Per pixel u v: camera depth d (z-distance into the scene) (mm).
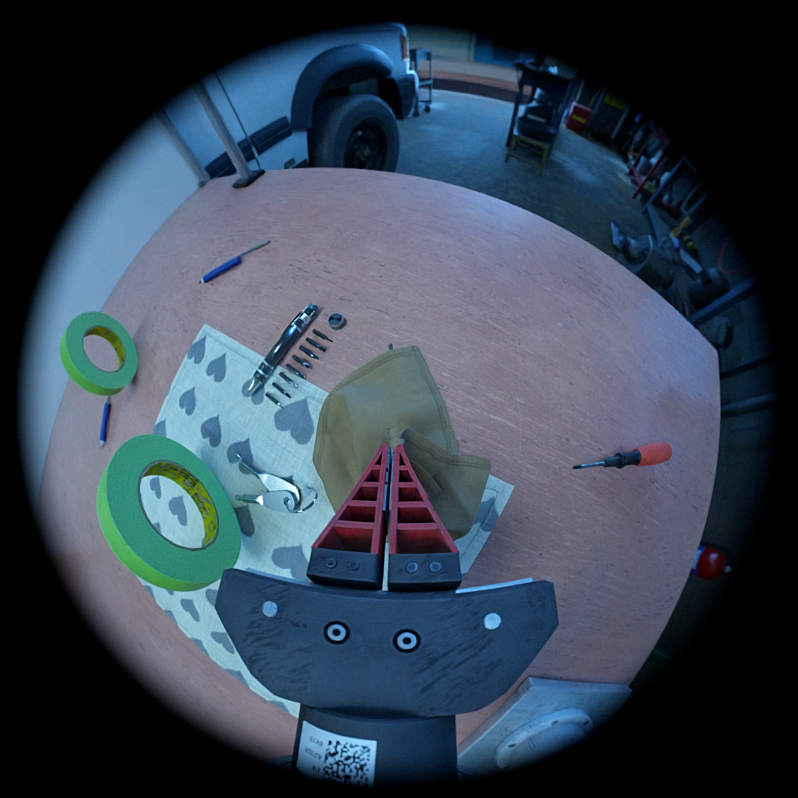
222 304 259
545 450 199
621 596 153
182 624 167
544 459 198
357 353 228
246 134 417
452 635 53
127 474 103
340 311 240
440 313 233
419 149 1508
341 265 255
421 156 1464
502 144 1544
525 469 197
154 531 100
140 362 256
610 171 1488
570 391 209
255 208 310
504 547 183
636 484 181
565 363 215
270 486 199
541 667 143
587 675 129
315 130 657
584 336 220
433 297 237
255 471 200
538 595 60
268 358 218
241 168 307
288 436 213
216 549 144
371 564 81
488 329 227
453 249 252
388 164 1116
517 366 217
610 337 218
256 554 191
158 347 257
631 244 881
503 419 208
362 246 260
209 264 284
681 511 164
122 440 230
